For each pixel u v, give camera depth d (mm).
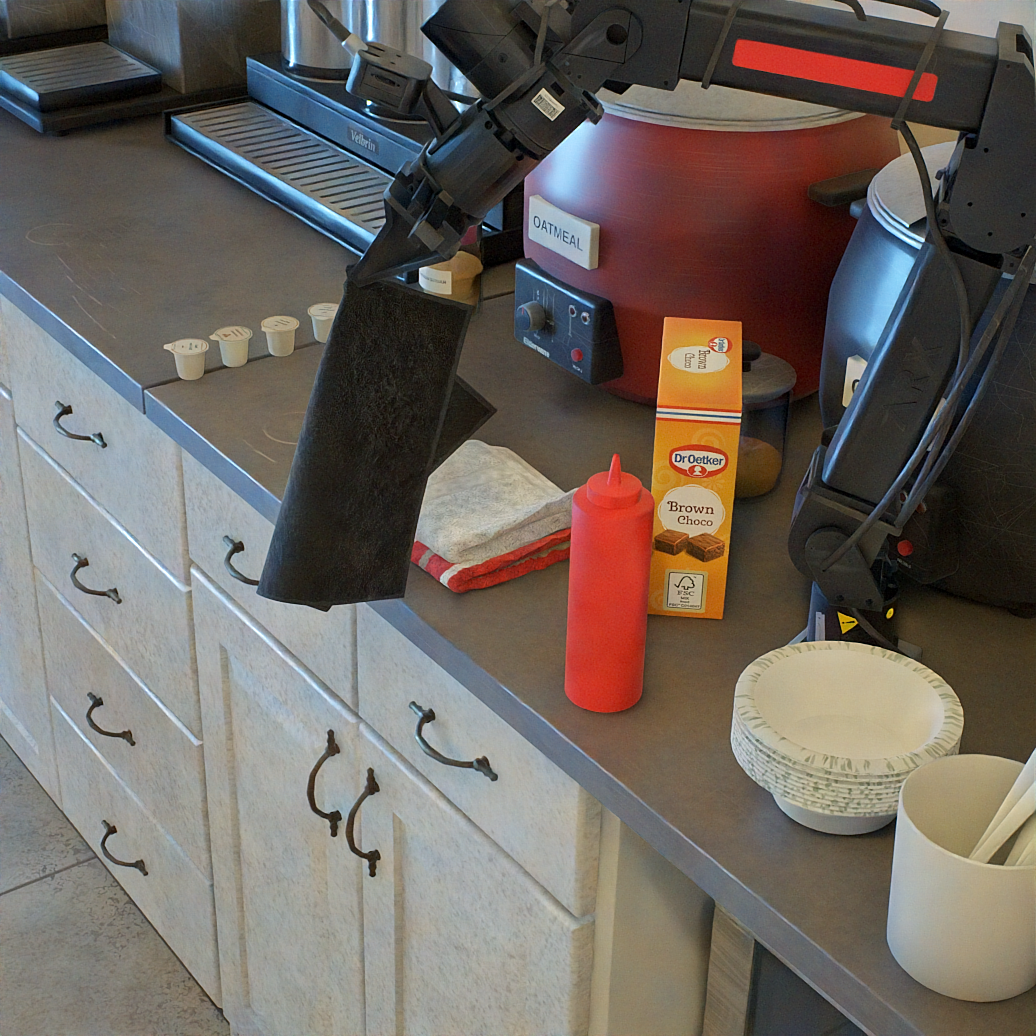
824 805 1173
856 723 1269
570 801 1384
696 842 1212
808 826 1223
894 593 1330
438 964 1653
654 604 1438
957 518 1383
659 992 1500
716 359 1416
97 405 1958
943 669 1387
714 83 1164
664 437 1367
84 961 2402
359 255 2036
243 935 2055
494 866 1513
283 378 1787
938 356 1216
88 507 2068
